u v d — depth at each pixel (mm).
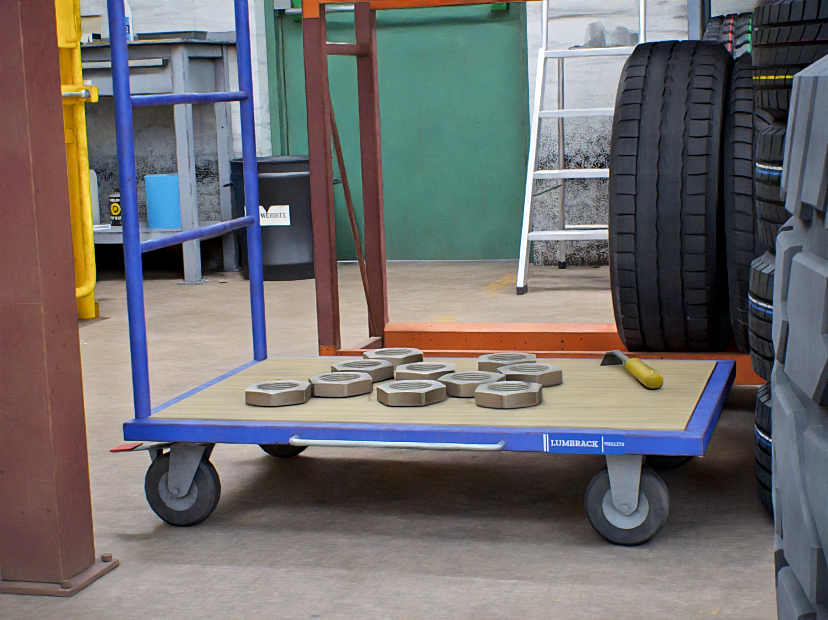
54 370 2173
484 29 5876
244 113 2881
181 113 5602
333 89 6077
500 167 5939
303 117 6128
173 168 6147
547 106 5699
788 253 383
